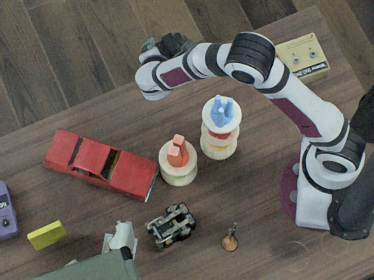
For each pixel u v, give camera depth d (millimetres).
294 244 1889
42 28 2902
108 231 1897
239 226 1902
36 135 1969
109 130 1973
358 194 1526
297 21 2064
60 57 2868
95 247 1886
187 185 1932
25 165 1946
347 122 1584
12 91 2828
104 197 1922
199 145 1963
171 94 2002
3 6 2928
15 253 1881
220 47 1475
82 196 1923
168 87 1632
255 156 1954
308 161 1724
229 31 2900
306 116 1529
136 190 1878
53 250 1883
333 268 1872
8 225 1860
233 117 1812
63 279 1571
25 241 1890
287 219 1907
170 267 1872
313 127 1550
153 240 1891
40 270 1869
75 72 2850
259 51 1426
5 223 1848
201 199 1921
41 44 2883
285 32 2054
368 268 1872
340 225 1696
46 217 1907
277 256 1880
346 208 1624
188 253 1882
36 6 2929
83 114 1986
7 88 2832
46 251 1883
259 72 1429
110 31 2899
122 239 1744
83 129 1974
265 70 1432
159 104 1994
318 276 1866
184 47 1748
